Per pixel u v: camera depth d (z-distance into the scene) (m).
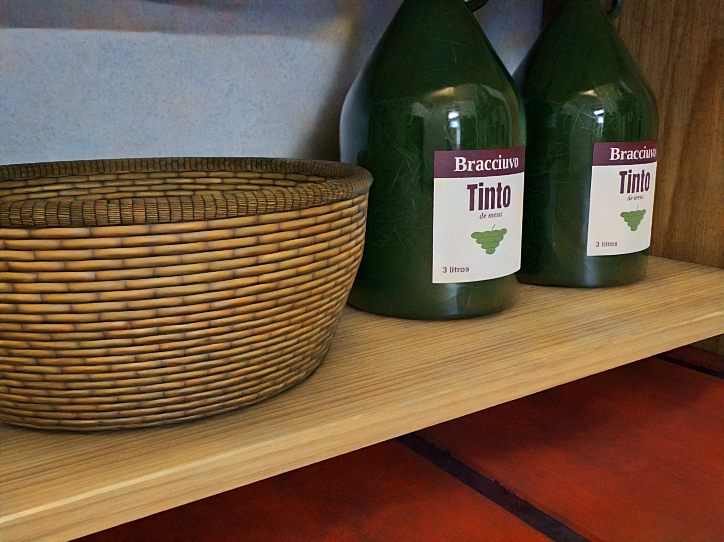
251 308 0.384
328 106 0.801
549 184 0.687
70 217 0.332
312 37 0.775
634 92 0.673
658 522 0.483
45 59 0.634
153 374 0.378
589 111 0.663
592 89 0.665
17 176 0.572
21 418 0.394
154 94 0.693
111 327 0.356
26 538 0.324
